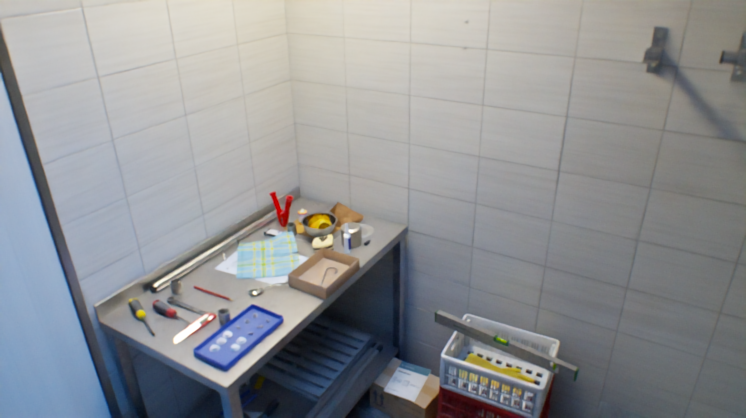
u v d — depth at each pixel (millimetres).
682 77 1616
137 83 1750
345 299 2796
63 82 1541
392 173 2325
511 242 2153
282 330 1734
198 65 1948
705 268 1798
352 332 2669
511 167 2026
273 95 2332
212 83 2024
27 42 1432
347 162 2431
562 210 1987
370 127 2290
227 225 2262
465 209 2204
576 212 1961
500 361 2299
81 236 1696
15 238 1455
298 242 2237
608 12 1653
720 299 1811
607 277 1996
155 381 2099
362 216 2373
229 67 2079
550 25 1757
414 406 2352
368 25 2104
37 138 1512
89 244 1726
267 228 2351
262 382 2427
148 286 1942
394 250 2383
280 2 2242
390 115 2214
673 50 1601
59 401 1678
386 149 2292
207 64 1983
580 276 2052
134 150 1796
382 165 2336
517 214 2090
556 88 1826
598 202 1904
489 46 1890
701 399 1987
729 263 1752
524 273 2176
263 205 2436
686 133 1672
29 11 1418
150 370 2065
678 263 1839
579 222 1970
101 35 1607
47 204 1509
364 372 2473
